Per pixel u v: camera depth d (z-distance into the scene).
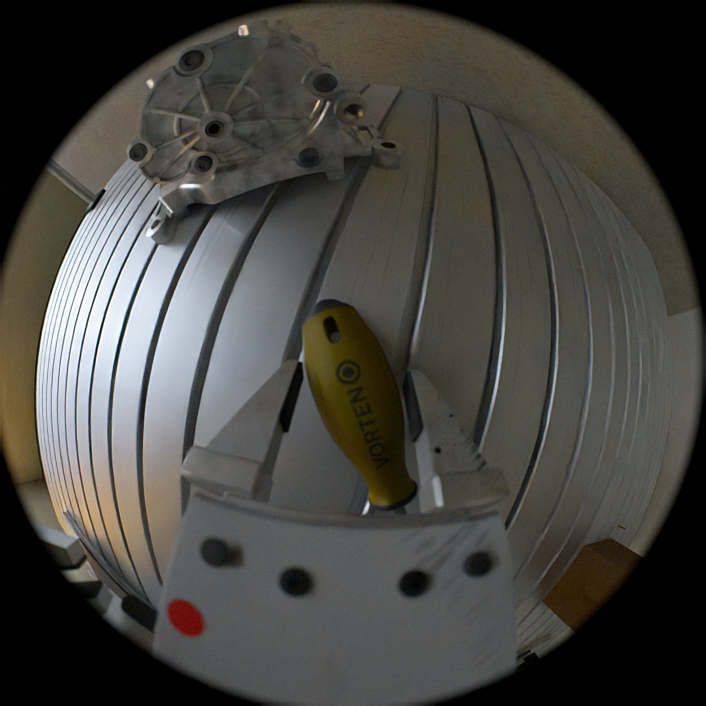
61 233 1.149
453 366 0.117
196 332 0.126
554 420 0.109
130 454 0.116
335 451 0.114
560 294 0.120
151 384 0.123
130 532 0.105
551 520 0.098
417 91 0.172
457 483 0.052
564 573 0.078
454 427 0.071
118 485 0.112
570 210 0.133
